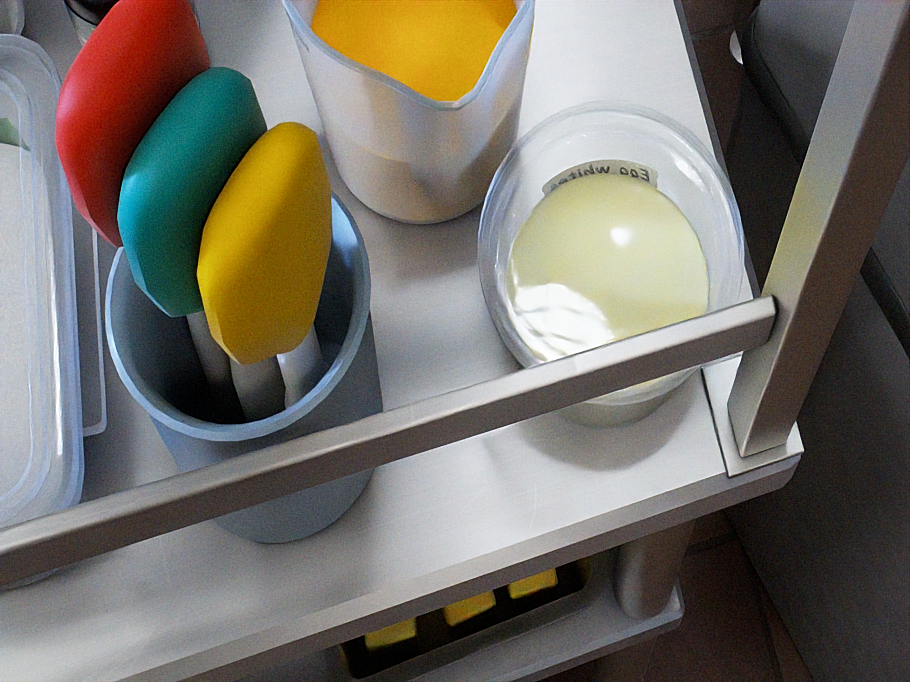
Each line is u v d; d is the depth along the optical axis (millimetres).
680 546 897
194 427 548
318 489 632
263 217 481
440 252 737
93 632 640
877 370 1054
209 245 475
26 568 533
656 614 1018
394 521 685
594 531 708
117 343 553
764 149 1077
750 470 727
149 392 551
